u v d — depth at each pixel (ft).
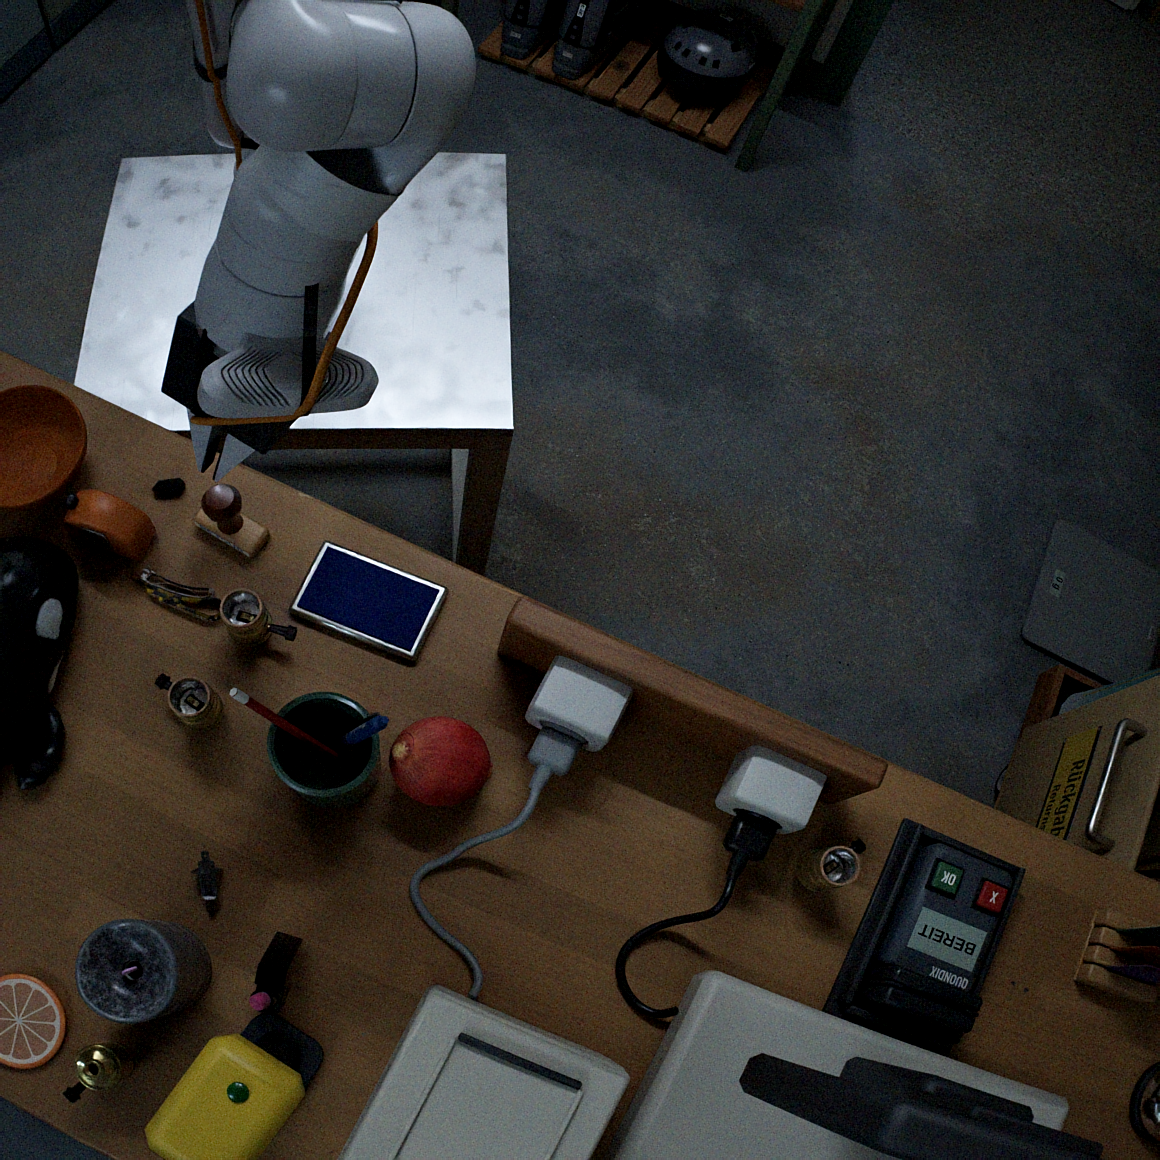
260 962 2.354
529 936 2.648
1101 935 2.788
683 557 6.463
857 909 2.797
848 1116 1.474
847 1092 1.527
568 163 7.340
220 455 2.180
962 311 7.459
